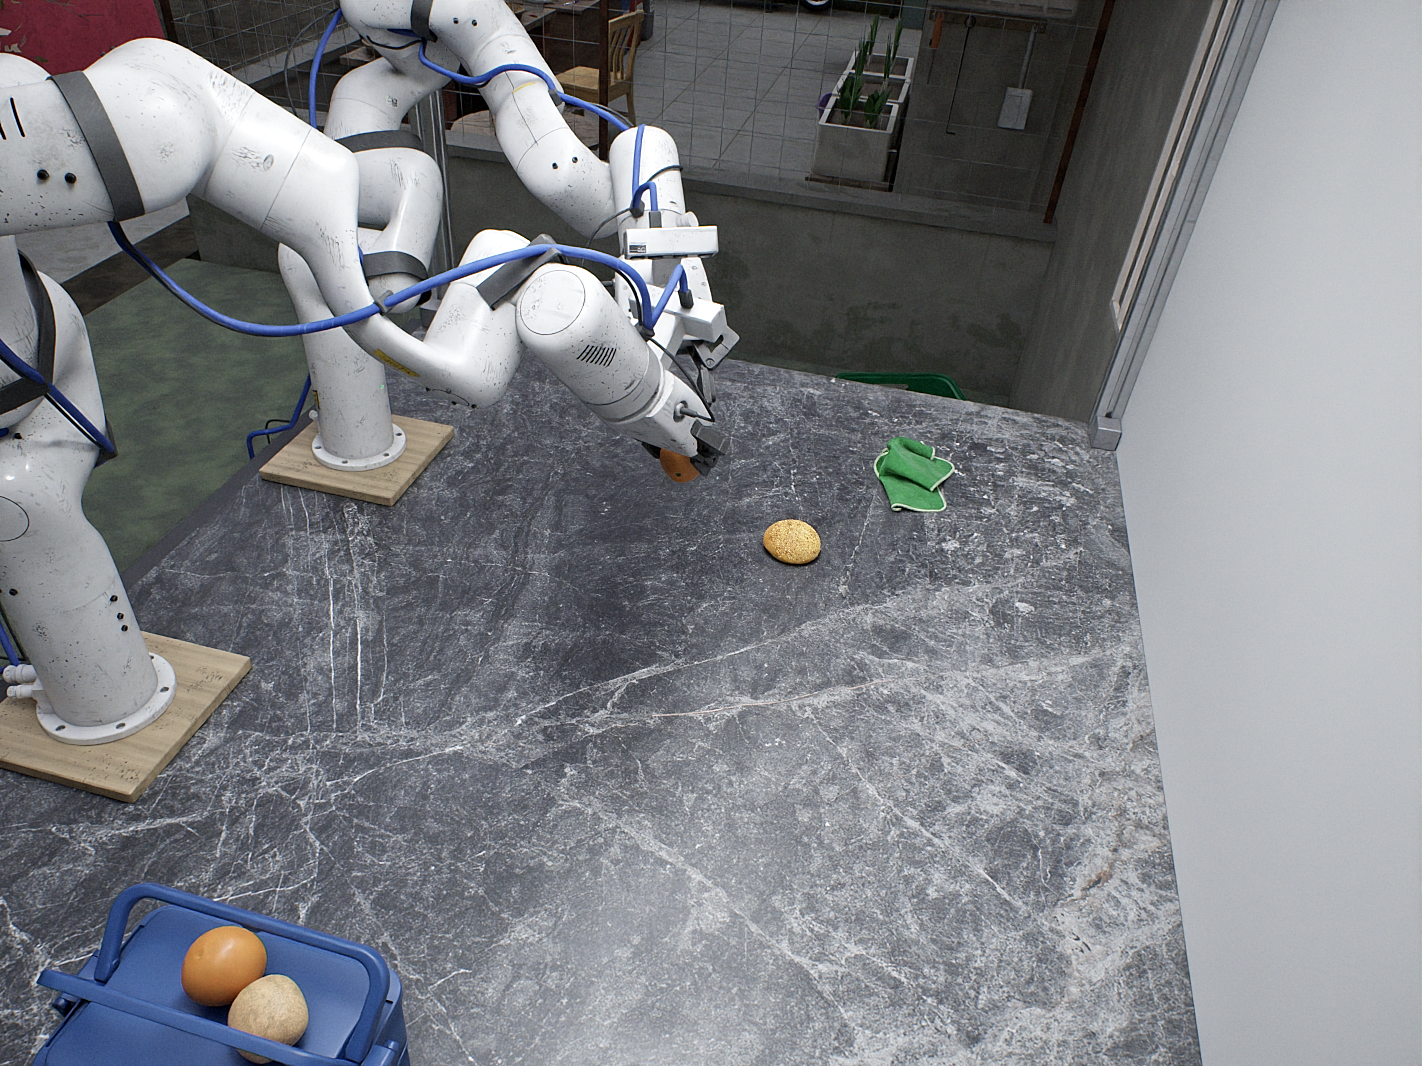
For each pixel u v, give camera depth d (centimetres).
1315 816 72.1
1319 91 101.9
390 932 86.4
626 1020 81.7
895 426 158.7
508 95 111.0
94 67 61.4
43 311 80.1
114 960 69.1
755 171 524.8
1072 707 112.7
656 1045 80.2
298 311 125.2
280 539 127.0
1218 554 102.7
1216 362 116.5
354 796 97.2
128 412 306.8
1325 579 78.3
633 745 104.4
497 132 109.5
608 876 92.0
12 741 97.7
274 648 112.0
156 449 292.4
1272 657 84.8
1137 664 118.9
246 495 133.7
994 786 103.1
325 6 766.3
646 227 104.3
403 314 370.4
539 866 92.4
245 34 682.7
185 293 72.4
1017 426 161.1
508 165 342.9
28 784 95.8
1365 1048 60.4
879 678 114.4
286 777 98.4
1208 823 90.8
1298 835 74.0
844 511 139.7
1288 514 87.7
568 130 105.3
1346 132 92.8
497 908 88.8
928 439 156.2
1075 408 232.5
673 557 129.3
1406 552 67.5
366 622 116.2
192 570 121.3
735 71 689.0
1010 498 144.8
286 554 124.8
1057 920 91.4
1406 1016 57.2
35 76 69.3
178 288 72.2
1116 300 200.8
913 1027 82.7
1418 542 66.3
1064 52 369.1
